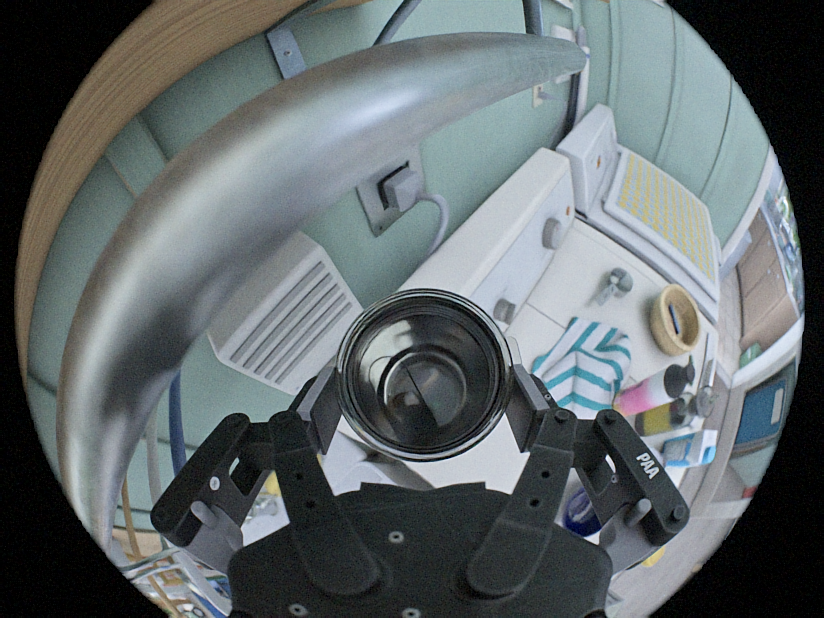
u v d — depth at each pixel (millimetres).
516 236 403
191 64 70
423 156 365
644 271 478
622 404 330
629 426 58
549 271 529
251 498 60
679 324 386
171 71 53
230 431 66
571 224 581
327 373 109
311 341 272
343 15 138
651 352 389
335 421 105
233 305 209
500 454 381
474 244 388
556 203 474
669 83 322
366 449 1018
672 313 395
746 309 777
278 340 233
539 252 479
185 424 257
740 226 380
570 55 60
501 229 394
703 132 336
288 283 212
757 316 567
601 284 490
